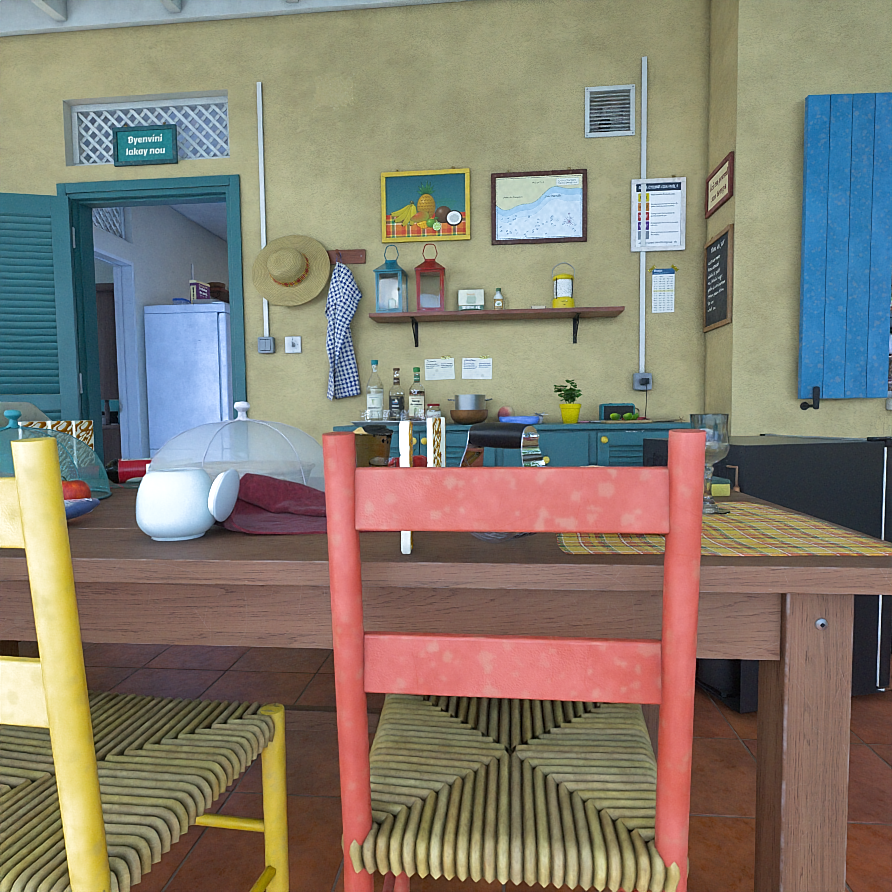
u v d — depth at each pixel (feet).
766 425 8.337
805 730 2.278
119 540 2.664
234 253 10.012
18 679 1.872
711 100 9.088
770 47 8.029
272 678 6.777
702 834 4.207
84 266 10.500
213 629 2.518
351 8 9.584
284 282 9.603
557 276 9.145
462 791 2.417
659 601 2.338
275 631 2.493
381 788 2.413
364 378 9.986
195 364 15.078
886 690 6.331
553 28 9.360
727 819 4.358
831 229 7.840
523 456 2.410
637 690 1.974
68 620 1.793
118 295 14.883
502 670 2.020
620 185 9.413
